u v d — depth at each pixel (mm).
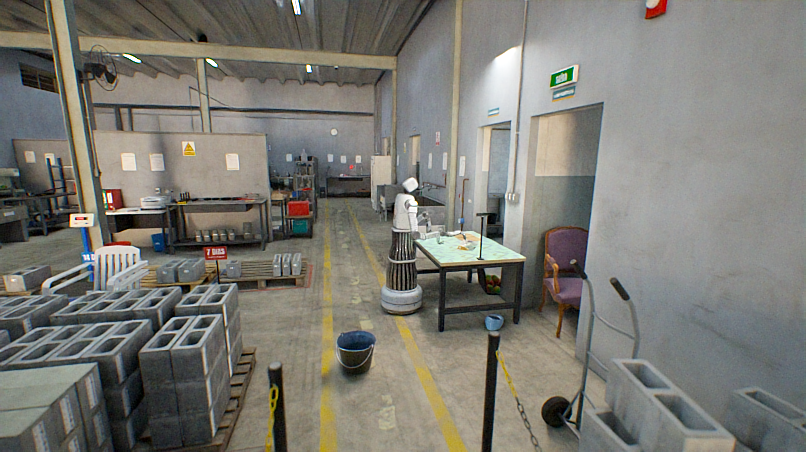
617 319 2493
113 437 1739
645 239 2251
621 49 2381
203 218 6483
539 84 3309
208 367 1846
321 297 4163
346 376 2664
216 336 1993
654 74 2148
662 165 2118
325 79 13536
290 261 4642
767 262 1619
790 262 1537
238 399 2282
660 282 2157
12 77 9156
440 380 2627
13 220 6393
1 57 8851
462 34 5093
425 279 4810
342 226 8455
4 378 1450
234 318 2527
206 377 1808
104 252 3013
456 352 3009
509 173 3913
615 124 2454
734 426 1441
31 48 7957
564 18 2933
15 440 1160
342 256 5895
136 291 2451
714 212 1839
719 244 1820
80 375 1478
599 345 2670
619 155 2430
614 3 2424
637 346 1679
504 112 3976
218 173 6389
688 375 2001
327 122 14151
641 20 2222
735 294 1754
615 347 2519
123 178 6077
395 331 3364
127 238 6274
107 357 1665
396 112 10010
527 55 3487
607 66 2505
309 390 2499
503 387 2552
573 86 2853
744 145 1694
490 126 4635
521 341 3199
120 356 1725
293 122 13875
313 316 3664
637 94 2272
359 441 2053
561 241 3650
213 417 1885
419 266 5390
